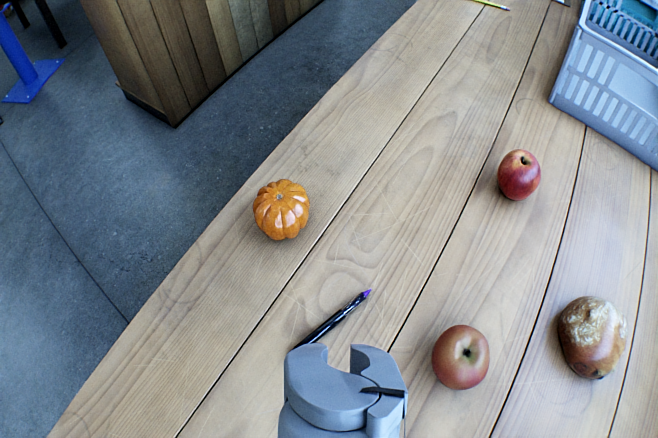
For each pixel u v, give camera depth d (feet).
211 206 5.141
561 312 1.434
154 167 5.635
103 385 1.405
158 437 1.292
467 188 1.808
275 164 1.973
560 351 1.348
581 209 1.691
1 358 4.034
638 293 1.421
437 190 1.814
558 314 1.431
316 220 1.774
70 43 8.551
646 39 2.205
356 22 7.358
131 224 5.090
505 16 2.669
